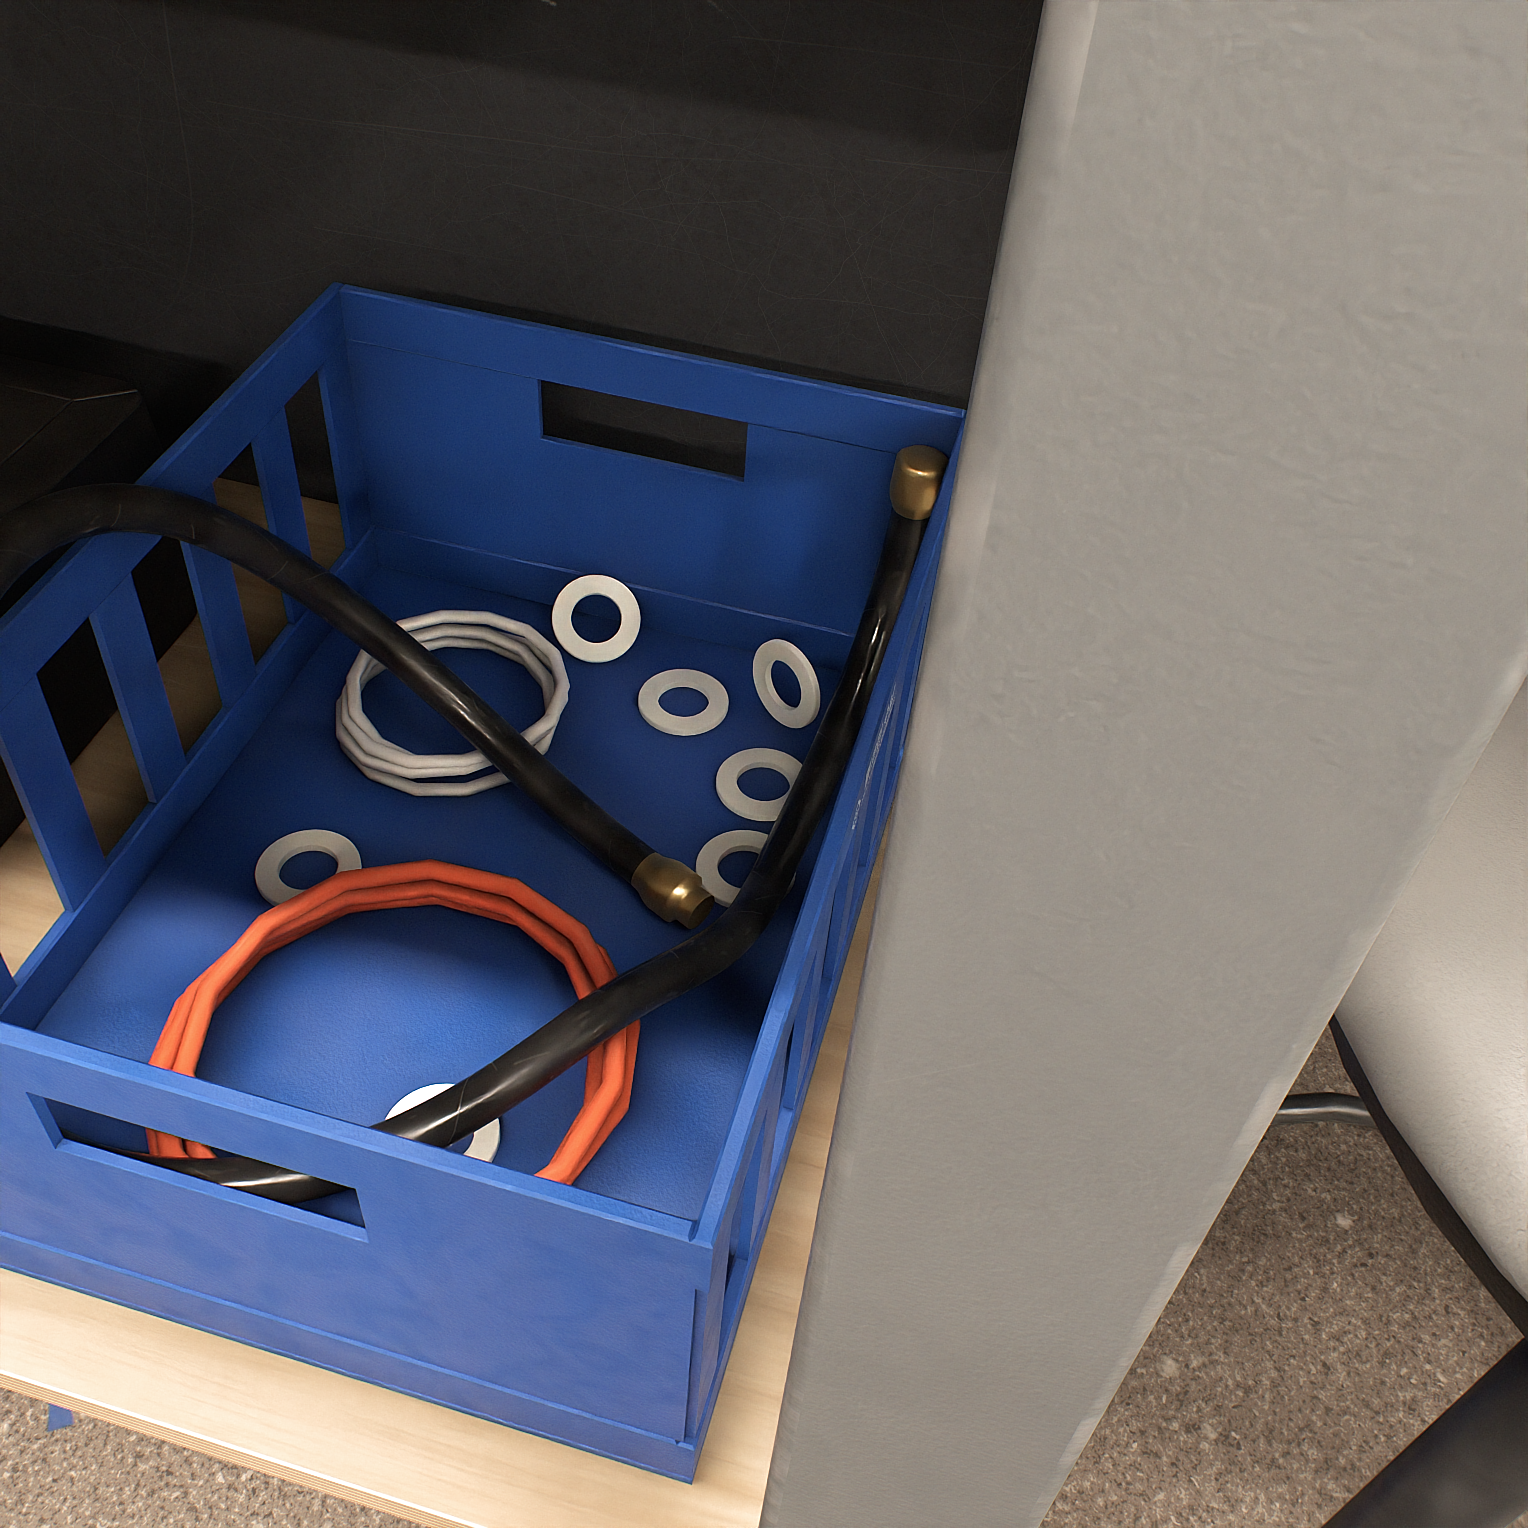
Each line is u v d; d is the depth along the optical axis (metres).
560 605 0.757
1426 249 0.082
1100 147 0.083
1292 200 0.082
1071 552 0.102
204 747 0.669
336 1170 0.405
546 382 0.801
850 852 0.547
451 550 0.781
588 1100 0.566
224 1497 0.639
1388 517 0.094
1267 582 0.099
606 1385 0.459
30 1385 0.513
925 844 0.125
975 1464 0.206
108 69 0.744
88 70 0.748
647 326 0.762
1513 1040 0.233
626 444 0.815
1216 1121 0.140
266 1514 0.635
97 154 0.779
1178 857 0.118
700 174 0.699
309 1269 0.459
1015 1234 0.163
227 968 0.581
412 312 0.688
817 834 0.690
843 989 0.644
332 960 0.625
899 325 0.724
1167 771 0.113
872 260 0.706
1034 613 0.106
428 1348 0.477
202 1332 0.526
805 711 0.719
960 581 0.106
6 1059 0.413
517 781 0.661
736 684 0.756
